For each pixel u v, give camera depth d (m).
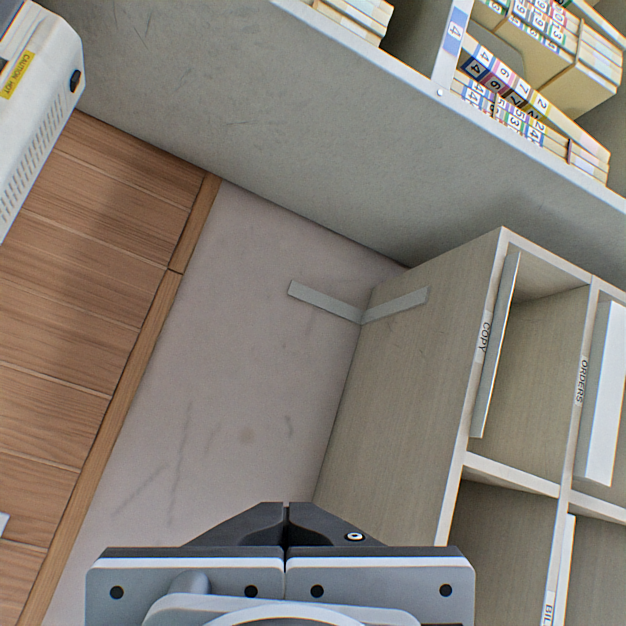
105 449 0.678
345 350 0.846
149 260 0.746
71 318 0.693
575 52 0.634
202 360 0.757
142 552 0.117
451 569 0.114
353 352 0.851
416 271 0.746
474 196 0.652
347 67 0.513
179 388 0.738
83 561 0.657
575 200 0.601
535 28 0.617
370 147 0.621
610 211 0.601
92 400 0.685
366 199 0.735
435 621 0.114
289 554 0.119
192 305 0.765
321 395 0.817
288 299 0.824
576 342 0.610
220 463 0.741
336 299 0.848
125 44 0.578
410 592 0.114
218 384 0.759
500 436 0.667
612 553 0.623
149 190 0.763
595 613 0.614
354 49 0.492
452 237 0.764
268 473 0.764
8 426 0.644
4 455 0.638
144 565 0.111
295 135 0.643
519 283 0.677
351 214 0.789
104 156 0.746
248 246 0.814
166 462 0.714
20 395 0.655
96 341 0.699
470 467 0.518
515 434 0.644
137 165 0.762
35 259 0.689
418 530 0.515
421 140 0.582
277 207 0.845
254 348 0.789
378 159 0.639
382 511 0.587
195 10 0.502
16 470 0.639
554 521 0.544
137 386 0.707
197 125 0.686
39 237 0.695
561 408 0.593
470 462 0.517
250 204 0.828
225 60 0.555
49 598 0.627
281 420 0.785
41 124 0.456
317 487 0.774
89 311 0.704
